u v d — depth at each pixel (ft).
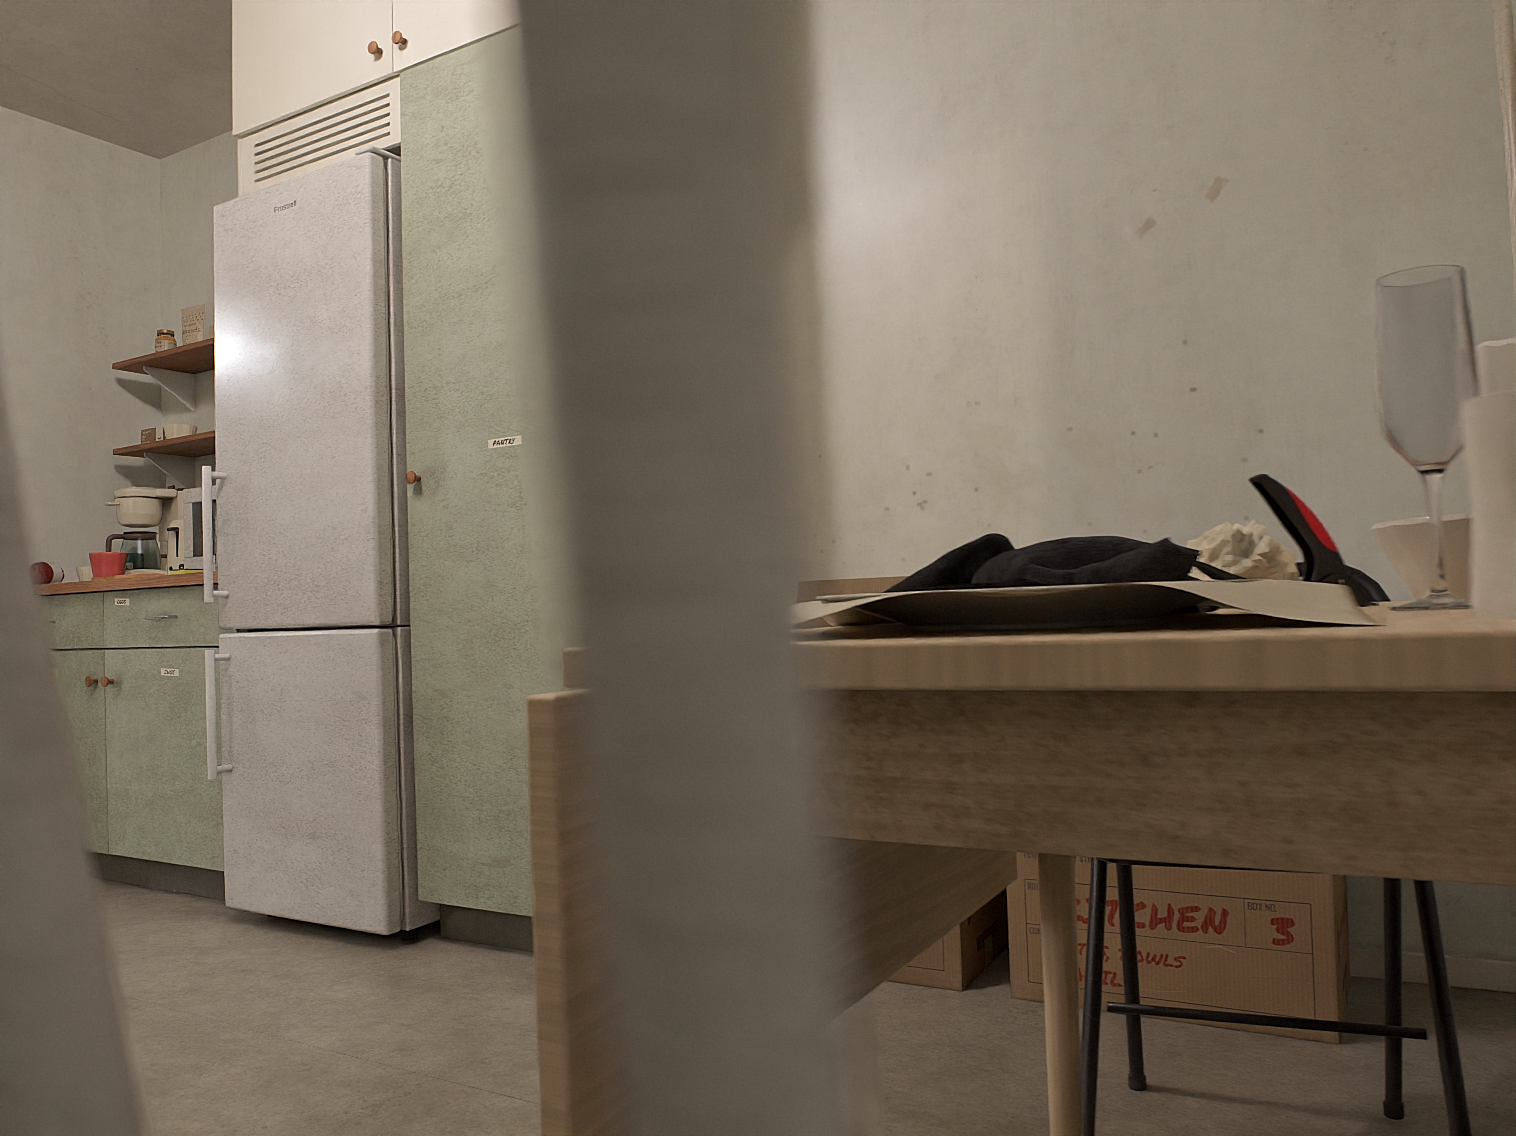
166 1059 6.263
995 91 8.202
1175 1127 5.060
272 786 8.835
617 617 0.177
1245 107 7.343
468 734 8.151
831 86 8.877
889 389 8.593
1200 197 7.480
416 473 8.454
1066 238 7.929
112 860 10.795
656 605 0.176
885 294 8.620
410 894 8.397
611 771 0.185
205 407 12.854
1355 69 7.016
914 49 8.526
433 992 7.304
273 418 8.891
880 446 8.624
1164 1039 6.082
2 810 0.276
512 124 0.177
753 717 0.179
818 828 0.191
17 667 0.280
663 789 0.179
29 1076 0.280
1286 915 6.032
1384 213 6.929
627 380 0.171
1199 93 7.489
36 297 12.065
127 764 10.300
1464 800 1.396
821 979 0.192
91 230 12.629
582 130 0.166
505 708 7.976
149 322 13.201
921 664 1.621
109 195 12.831
